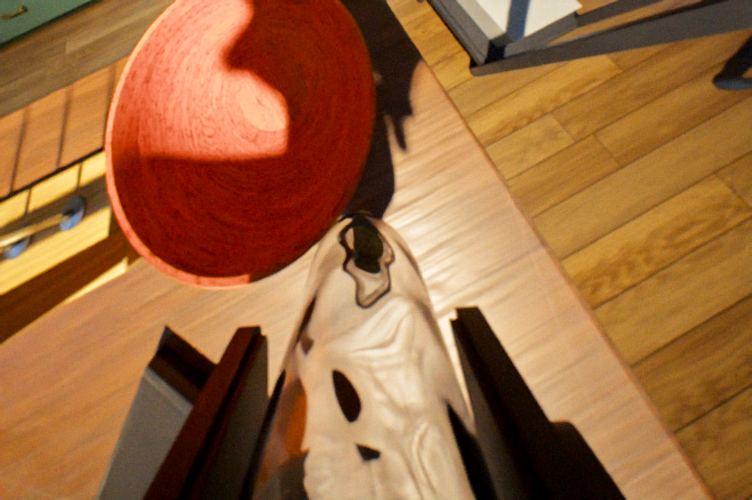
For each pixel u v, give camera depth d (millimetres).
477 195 106
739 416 538
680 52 840
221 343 101
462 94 903
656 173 724
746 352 570
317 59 131
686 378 570
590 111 815
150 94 113
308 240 70
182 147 111
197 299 108
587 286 655
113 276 108
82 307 114
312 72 132
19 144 156
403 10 1086
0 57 1400
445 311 93
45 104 166
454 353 89
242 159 115
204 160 112
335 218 70
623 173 737
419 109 124
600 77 850
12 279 114
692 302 614
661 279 638
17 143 157
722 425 537
